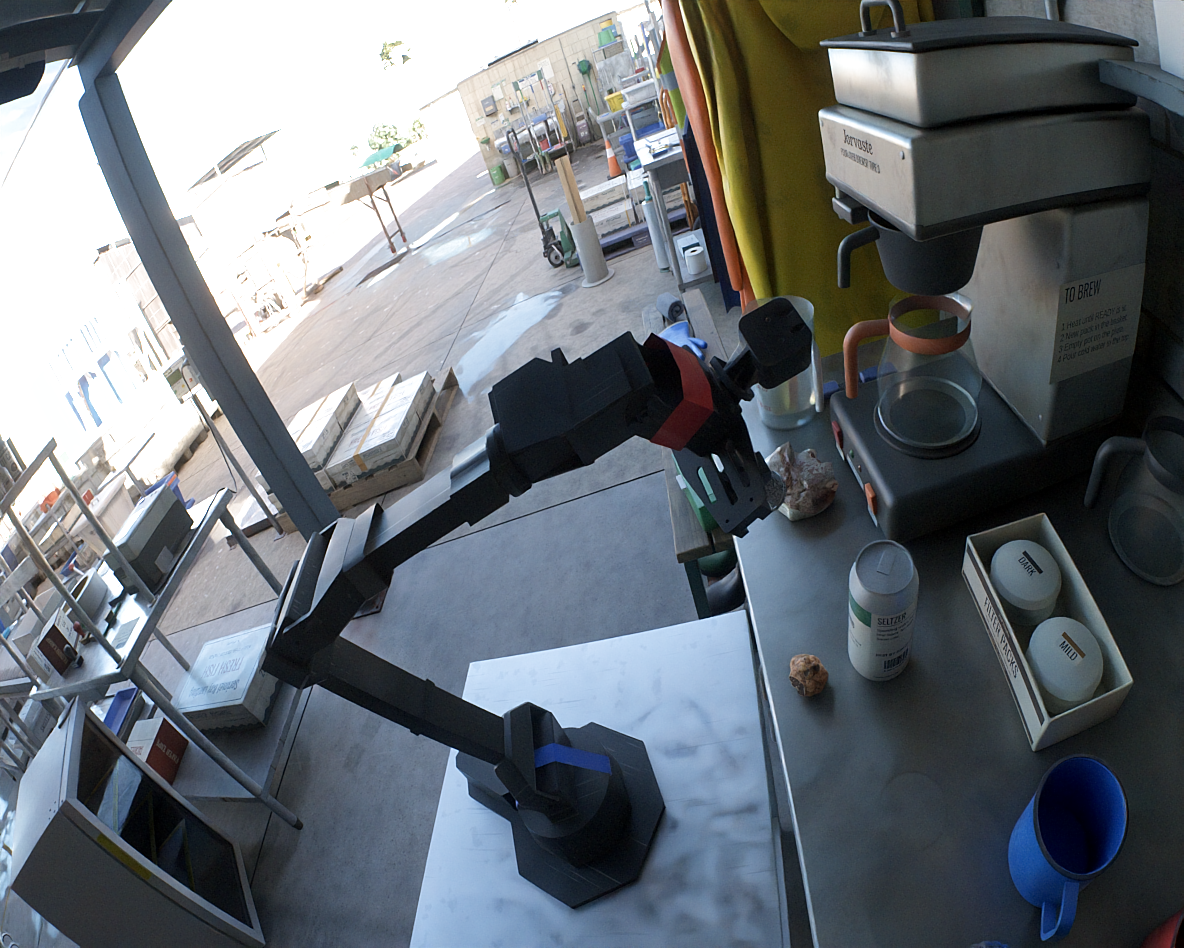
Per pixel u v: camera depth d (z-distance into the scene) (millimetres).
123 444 5518
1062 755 352
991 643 454
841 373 840
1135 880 244
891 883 359
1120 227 346
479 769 666
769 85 777
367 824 1589
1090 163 321
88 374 8421
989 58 301
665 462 1487
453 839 663
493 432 356
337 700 2050
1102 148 310
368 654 463
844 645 527
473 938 558
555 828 549
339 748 1863
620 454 2510
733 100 792
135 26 1020
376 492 3103
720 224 1127
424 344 4914
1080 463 500
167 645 2116
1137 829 269
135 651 1161
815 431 769
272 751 1632
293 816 1621
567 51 10564
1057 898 262
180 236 1533
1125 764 310
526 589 2117
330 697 2076
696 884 529
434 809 1560
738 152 841
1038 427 495
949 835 362
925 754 418
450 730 481
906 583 410
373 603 2394
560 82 10948
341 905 1396
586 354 3390
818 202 883
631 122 5876
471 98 11068
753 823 554
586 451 357
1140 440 383
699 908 510
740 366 386
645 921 519
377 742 1826
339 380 5339
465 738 488
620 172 7066
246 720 1715
